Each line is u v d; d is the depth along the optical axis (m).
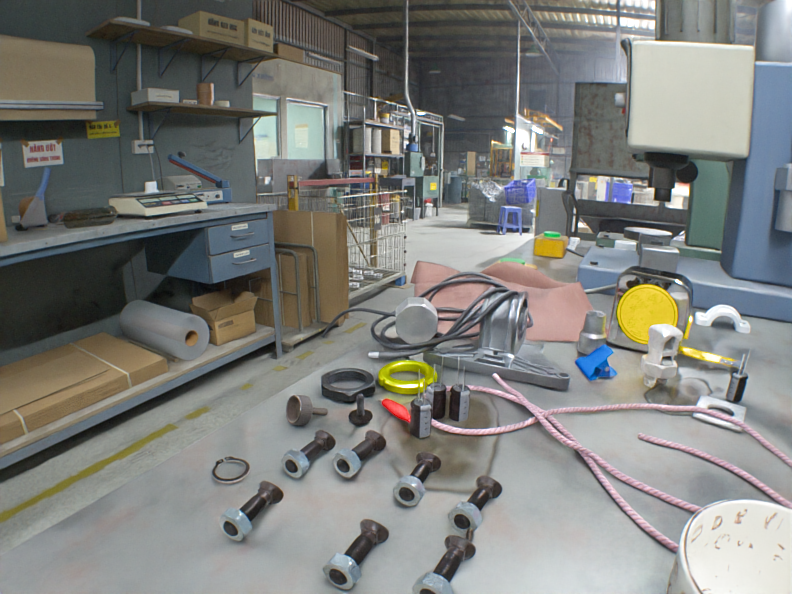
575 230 2.921
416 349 0.463
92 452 1.532
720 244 0.940
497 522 0.239
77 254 2.038
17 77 1.445
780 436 0.293
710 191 0.922
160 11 2.149
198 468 0.279
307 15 10.314
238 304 2.215
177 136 2.455
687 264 0.738
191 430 1.745
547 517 0.240
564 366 0.440
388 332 0.532
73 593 0.171
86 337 2.141
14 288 1.763
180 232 2.003
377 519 0.242
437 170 11.316
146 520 0.227
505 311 0.434
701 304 0.620
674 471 0.270
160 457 1.552
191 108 2.266
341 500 0.257
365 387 0.378
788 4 0.499
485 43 13.126
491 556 0.214
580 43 11.714
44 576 0.176
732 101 0.556
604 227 3.268
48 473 1.372
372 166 8.278
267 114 2.744
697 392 0.374
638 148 0.652
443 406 0.345
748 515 0.163
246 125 2.912
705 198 0.932
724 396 0.364
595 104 2.816
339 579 0.190
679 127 0.608
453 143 16.240
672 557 0.199
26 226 1.497
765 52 0.541
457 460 0.297
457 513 0.229
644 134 0.638
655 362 0.379
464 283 0.573
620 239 1.038
